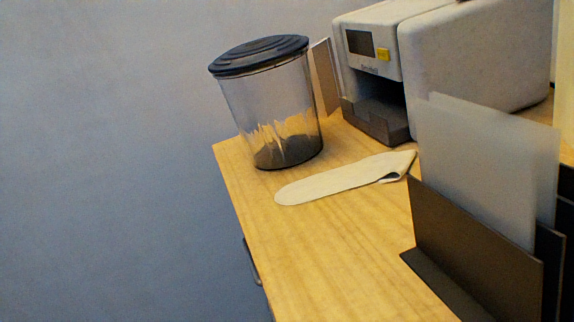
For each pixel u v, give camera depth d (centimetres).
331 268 39.2
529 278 23.5
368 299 34.5
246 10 77.6
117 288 92.5
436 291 32.8
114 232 87.0
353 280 36.9
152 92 78.2
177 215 90.0
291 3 79.7
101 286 91.0
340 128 70.3
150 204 87.0
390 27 51.0
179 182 87.1
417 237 37.0
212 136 85.4
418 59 48.4
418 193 33.4
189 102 81.1
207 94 81.6
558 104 47.9
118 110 77.5
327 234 44.2
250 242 46.8
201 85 80.5
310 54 70.9
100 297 92.1
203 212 91.7
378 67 58.2
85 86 74.1
